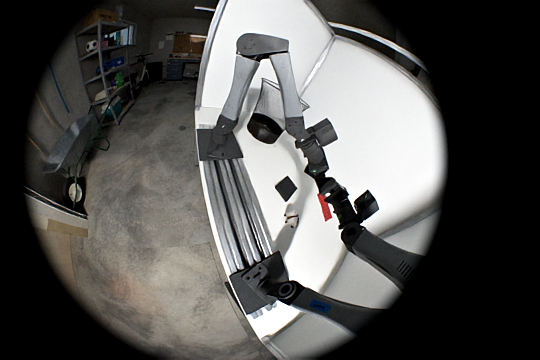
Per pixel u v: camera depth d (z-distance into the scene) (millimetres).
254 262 233
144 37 943
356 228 104
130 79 1111
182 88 2454
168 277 451
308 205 464
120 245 412
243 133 635
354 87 310
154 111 1558
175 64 2246
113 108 895
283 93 211
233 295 367
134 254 442
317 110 663
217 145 439
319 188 282
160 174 1008
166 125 1445
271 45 133
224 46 372
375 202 94
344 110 448
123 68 953
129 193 747
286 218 389
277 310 115
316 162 300
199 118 598
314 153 278
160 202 849
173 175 1058
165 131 1371
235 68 207
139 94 1792
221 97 672
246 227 293
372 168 304
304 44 355
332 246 333
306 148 278
